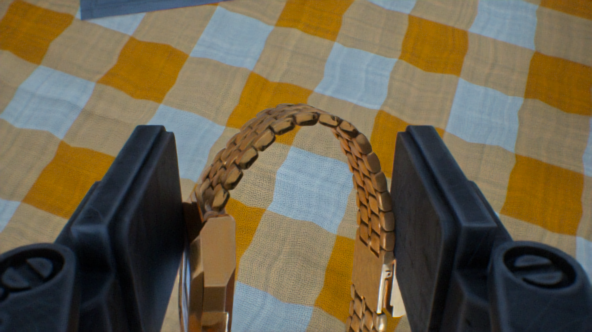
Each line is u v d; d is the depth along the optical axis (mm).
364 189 116
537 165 236
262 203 221
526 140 242
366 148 102
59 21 260
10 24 258
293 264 210
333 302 204
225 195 94
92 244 73
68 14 262
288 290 205
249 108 242
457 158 236
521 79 258
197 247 92
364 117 243
